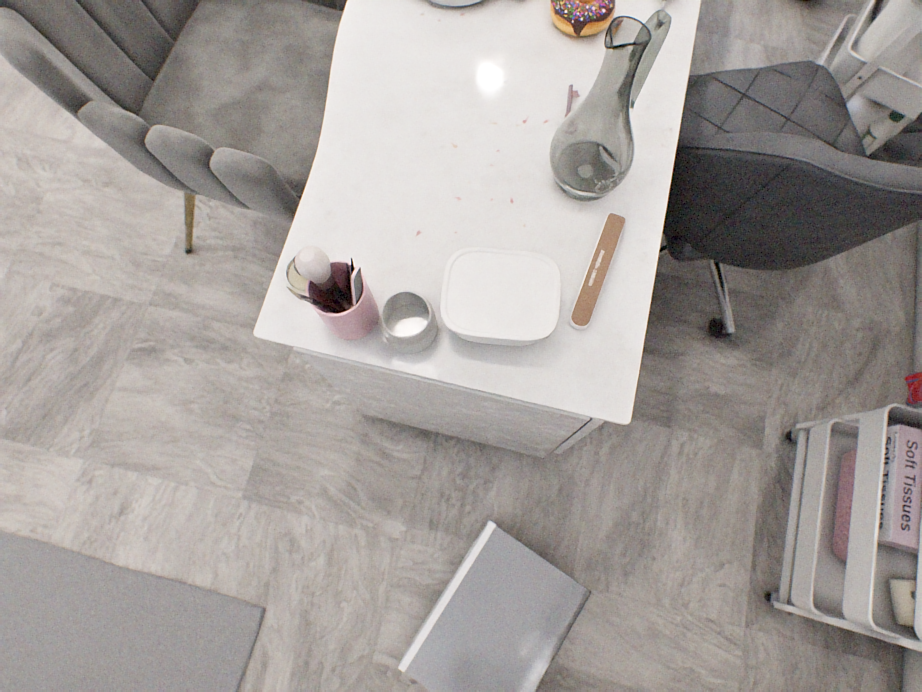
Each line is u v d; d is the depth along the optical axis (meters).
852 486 1.342
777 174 0.864
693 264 1.661
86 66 1.117
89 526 1.453
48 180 1.718
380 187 0.866
